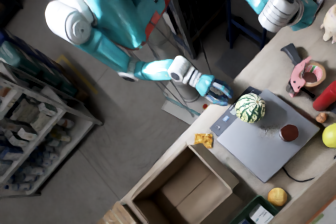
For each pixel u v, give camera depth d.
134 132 1.989
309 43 0.861
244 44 1.815
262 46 1.458
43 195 2.176
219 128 0.871
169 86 1.682
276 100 0.807
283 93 0.864
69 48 2.331
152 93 1.991
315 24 0.864
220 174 0.729
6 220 2.264
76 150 2.138
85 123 2.002
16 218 2.231
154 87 1.993
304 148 0.818
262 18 0.514
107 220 0.962
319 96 0.761
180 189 0.919
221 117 0.893
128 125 2.016
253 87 0.899
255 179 0.851
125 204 0.987
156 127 1.936
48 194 2.161
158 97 1.969
